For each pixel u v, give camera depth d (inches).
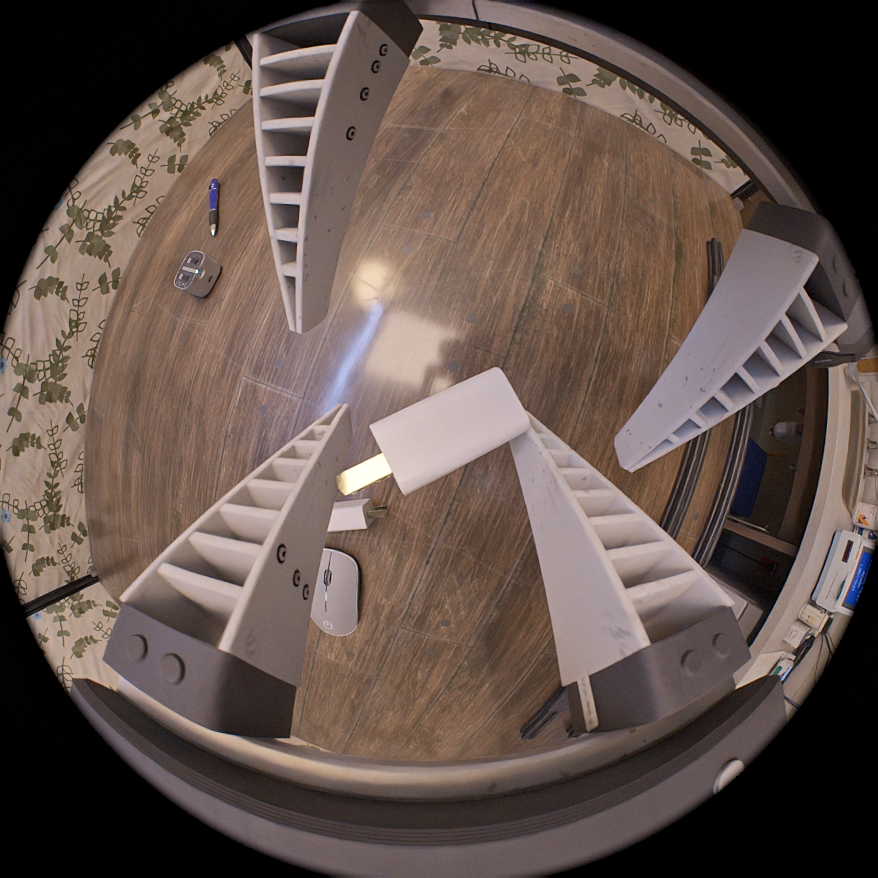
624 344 9.94
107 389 10.90
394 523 10.61
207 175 9.87
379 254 10.05
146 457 10.95
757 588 21.01
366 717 11.40
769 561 25.11
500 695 11.02
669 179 9.05
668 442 2.51
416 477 2.89
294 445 2.74
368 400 10.39
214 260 9.63
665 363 9.90
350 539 10.71
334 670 11.20
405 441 2.93
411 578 10.72
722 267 8.60
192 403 10.65
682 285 9.60
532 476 3.11
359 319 10.23
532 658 10.82
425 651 10.93
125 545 11.48
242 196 9.97
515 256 9.89
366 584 10.81
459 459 2.98
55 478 8.25
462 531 10.55
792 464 25.71
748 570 29.30
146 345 10.61
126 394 10.83
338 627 10.09
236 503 2.03
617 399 10.08
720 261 8.65
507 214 9.76
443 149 9.59
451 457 2.96
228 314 10.37
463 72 8.89
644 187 9.26
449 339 10.17
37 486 6.28
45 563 6.09
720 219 9.01
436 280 10.05
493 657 10.86
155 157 6.55
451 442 2.98
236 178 9.89
